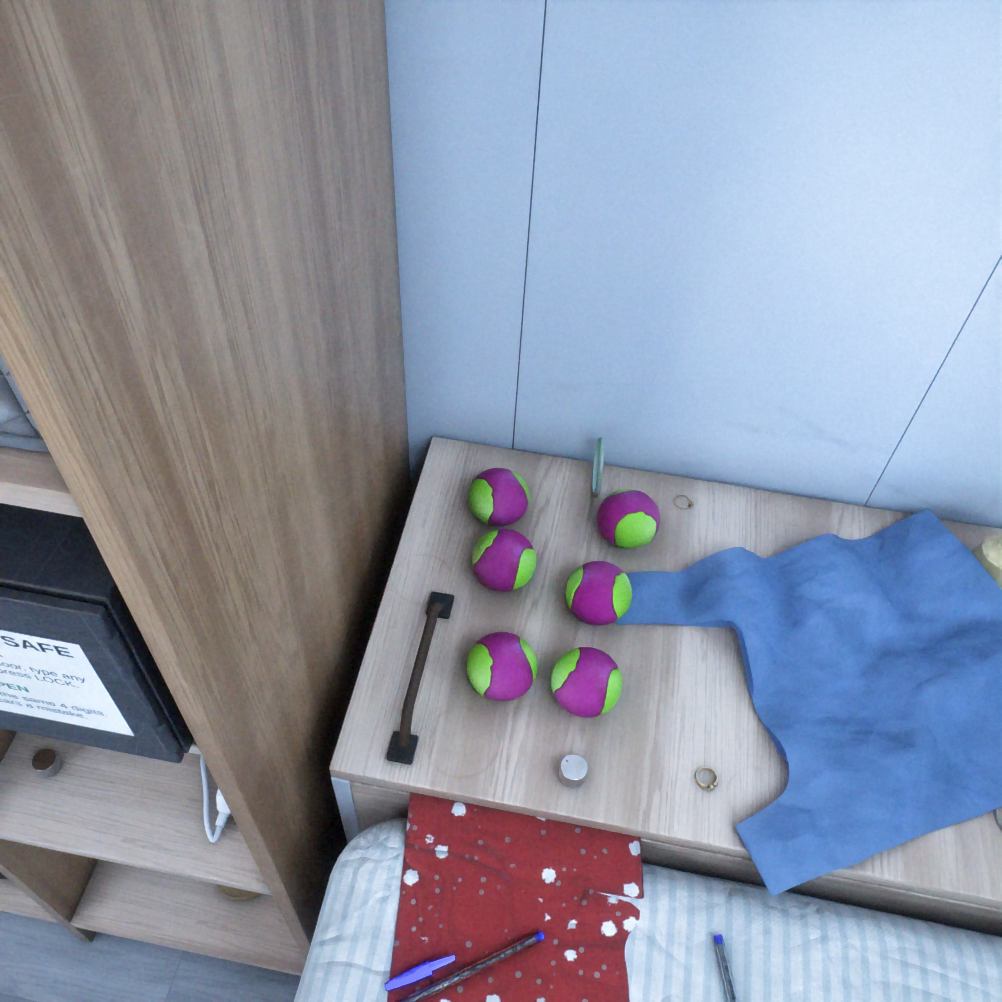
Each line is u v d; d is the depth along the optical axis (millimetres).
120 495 442
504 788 839
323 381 736
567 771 831
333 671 934
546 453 1098
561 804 831
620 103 759
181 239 460
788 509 1051
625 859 824
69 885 1205
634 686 906
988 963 782
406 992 750
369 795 874
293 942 1216
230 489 579
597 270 888
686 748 869
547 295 921
